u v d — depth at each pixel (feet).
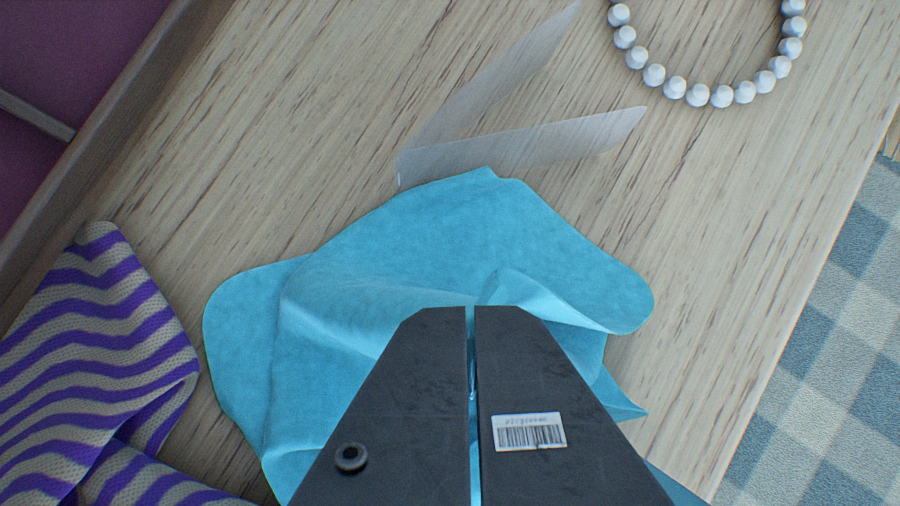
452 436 0.423
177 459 0.852
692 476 0.888
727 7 1.010
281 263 0.898
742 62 0.996
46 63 0.774
